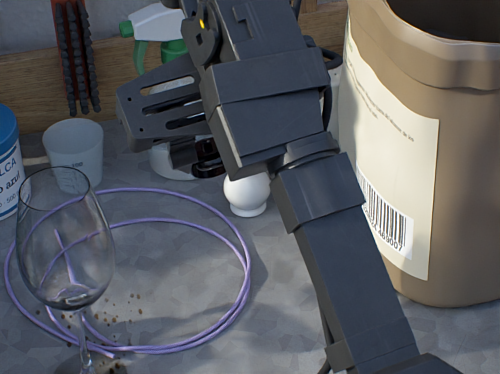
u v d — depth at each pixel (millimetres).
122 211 1325
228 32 757
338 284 735
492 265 1152
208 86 753
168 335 1180
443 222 1110
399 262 1173
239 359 1152
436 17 1278
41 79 1401
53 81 1406
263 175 1288
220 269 1248
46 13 1425
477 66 1012
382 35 1062
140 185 1358
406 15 1277
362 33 1130
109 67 1412
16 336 1187
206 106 767
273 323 1186
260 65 749
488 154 1075
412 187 1107
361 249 744
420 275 1162
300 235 748
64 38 1319
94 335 1184
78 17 1344
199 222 1306
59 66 1396
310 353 1154
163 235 1292
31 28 1432
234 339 1172
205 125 861
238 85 745
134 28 1251
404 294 1195
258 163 743
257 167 753
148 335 1181
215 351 1161
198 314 1200
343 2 1446
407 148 1091
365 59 1127
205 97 766
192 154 895
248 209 1299
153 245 1281
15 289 1238
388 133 1113
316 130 748
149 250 1275
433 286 1166
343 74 1217
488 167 1082
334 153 755
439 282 1160
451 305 1179
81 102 1375
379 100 1111
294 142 743
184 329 1185
